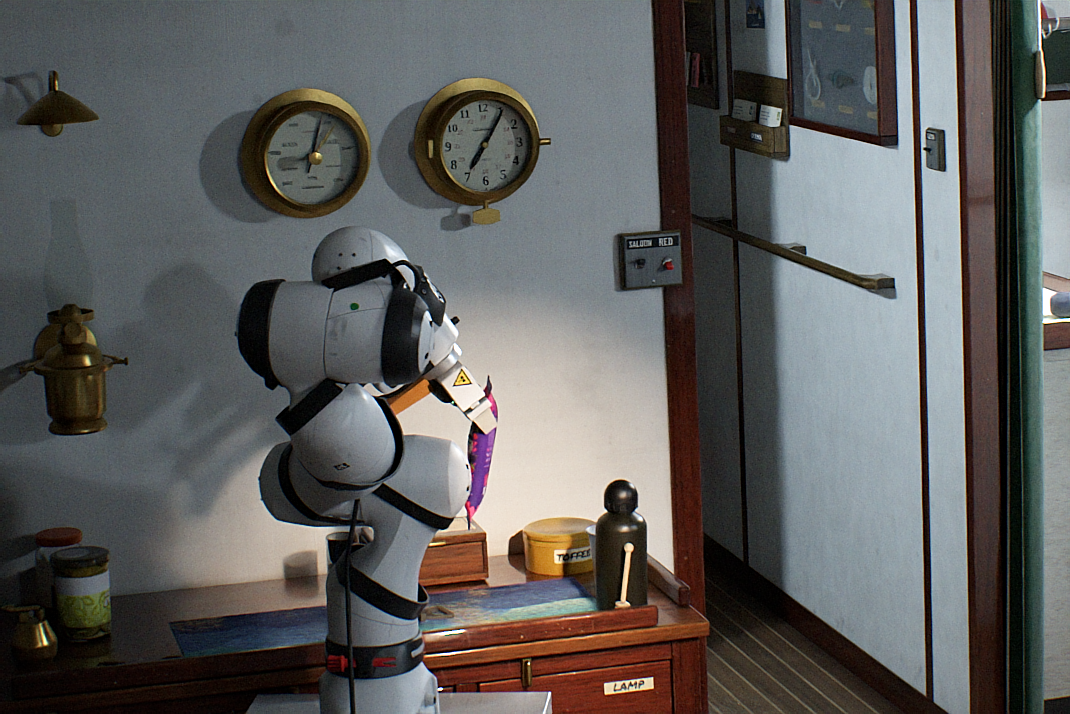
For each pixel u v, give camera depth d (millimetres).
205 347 3746
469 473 3057
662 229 3913
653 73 3891
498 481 3884
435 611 3591
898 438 5598
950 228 5246
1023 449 5170
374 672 3024
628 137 3890
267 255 3758
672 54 3890
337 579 3049
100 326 3702
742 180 6510
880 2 5445
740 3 6432
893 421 5620
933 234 5334
